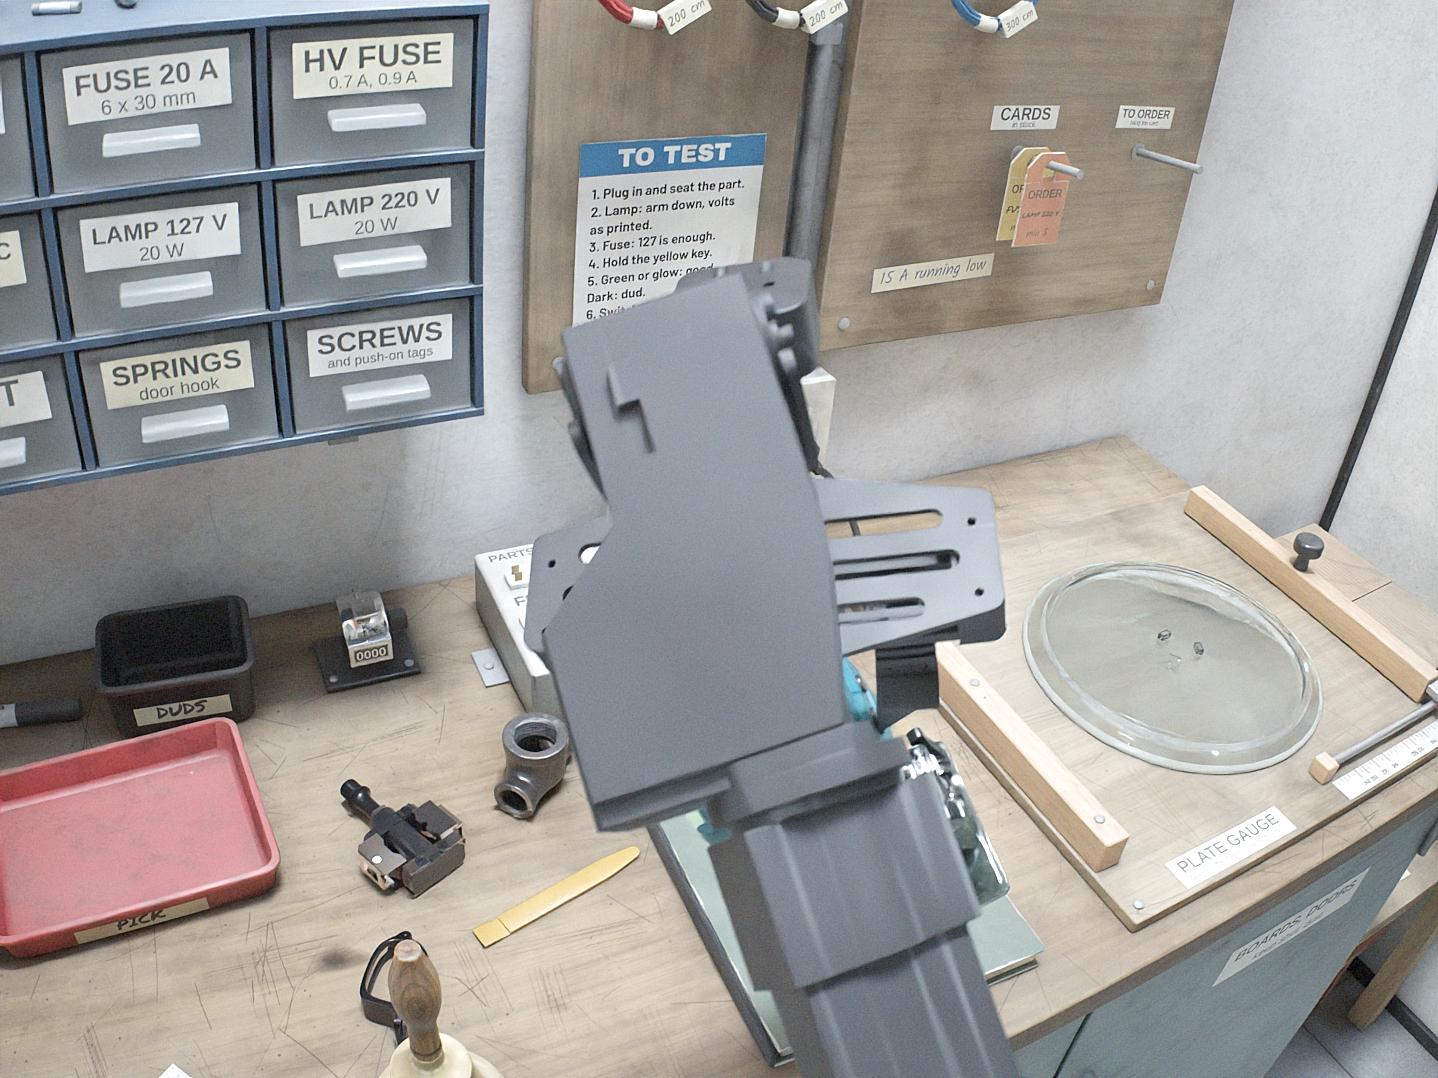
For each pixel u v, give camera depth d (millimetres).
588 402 270
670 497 259
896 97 953
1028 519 1184
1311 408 1563
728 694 245
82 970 604
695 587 252
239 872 692
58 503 779
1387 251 1478
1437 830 1024
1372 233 1439
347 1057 601
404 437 909
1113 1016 811
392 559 957
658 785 242
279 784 767
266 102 580
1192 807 850
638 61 828
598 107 830
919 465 1219
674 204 900
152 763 747
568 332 275
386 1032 621
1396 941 1686
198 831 713
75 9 543
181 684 760
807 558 253
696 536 256
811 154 949
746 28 856
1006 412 1246
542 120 814
